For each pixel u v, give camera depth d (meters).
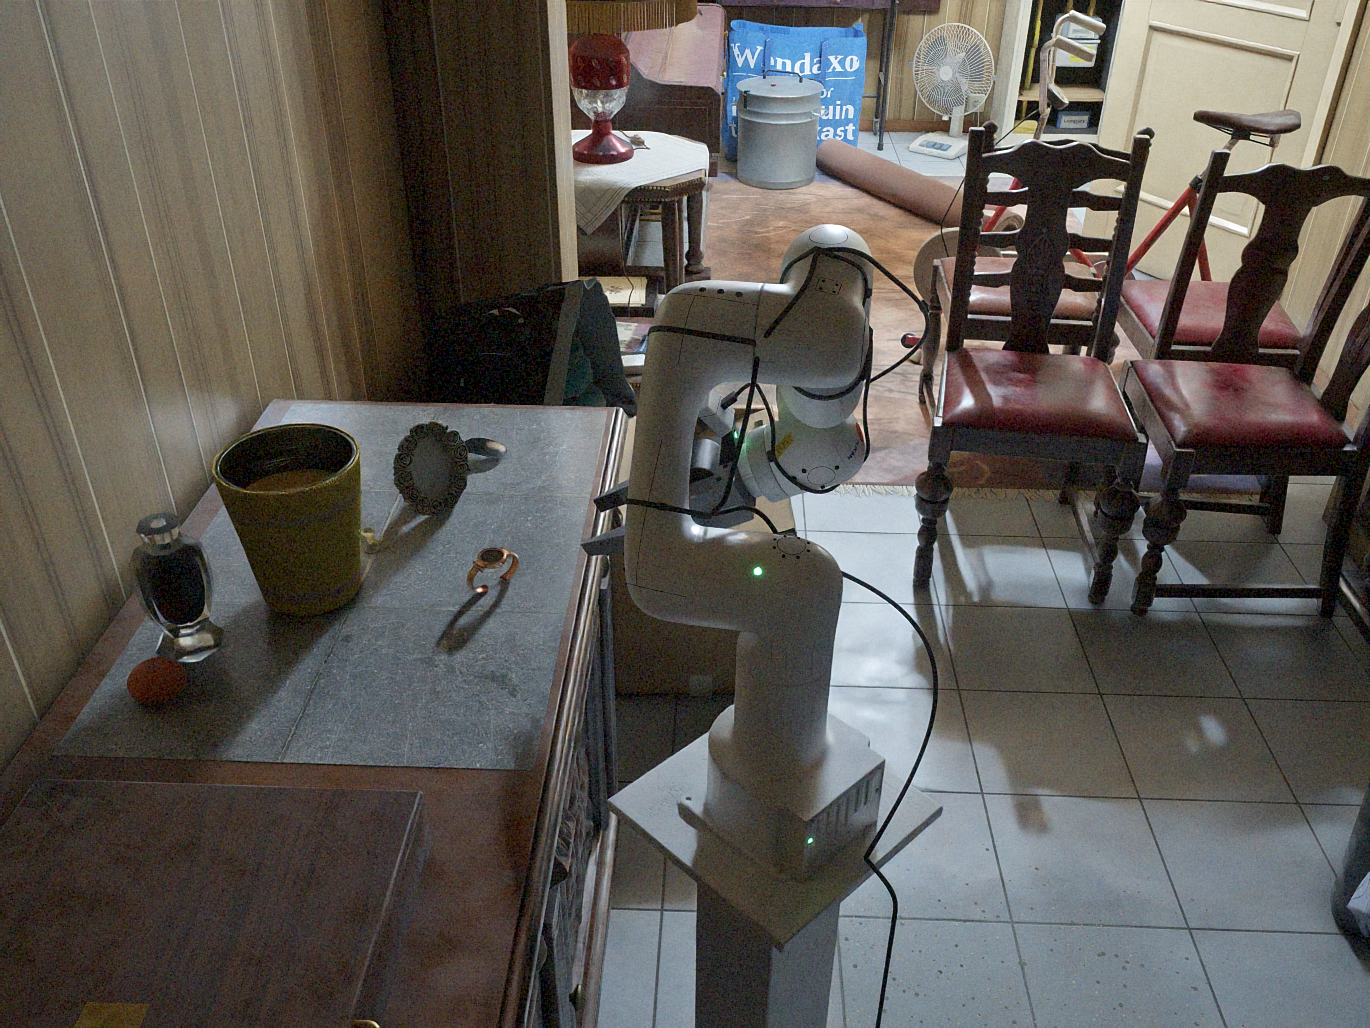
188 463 1.498
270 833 0.954
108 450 1.303
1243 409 2.619
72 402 1.229
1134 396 2.830
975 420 2.615
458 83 2.372
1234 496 3.231
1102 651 2.677
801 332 0.918
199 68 1.500
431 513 1.465
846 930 2.040
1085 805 2.286
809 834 0.977
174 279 1.447
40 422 1.172
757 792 0.989
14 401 1.128
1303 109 3.881
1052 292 2.845
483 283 2.600
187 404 1.491
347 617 1.299
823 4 5.664
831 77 5.572
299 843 0.945
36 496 1.169
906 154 5.951
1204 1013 1.911
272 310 1.761
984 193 2.879
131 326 1.346
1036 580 2.904
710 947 1.170
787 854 1.002
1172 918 2.066
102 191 1.276
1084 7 5.928
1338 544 2.672
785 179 5.413
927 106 6.230
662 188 3.109
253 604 1.317
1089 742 2.431
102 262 1.280
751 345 0.925
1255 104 4.025
